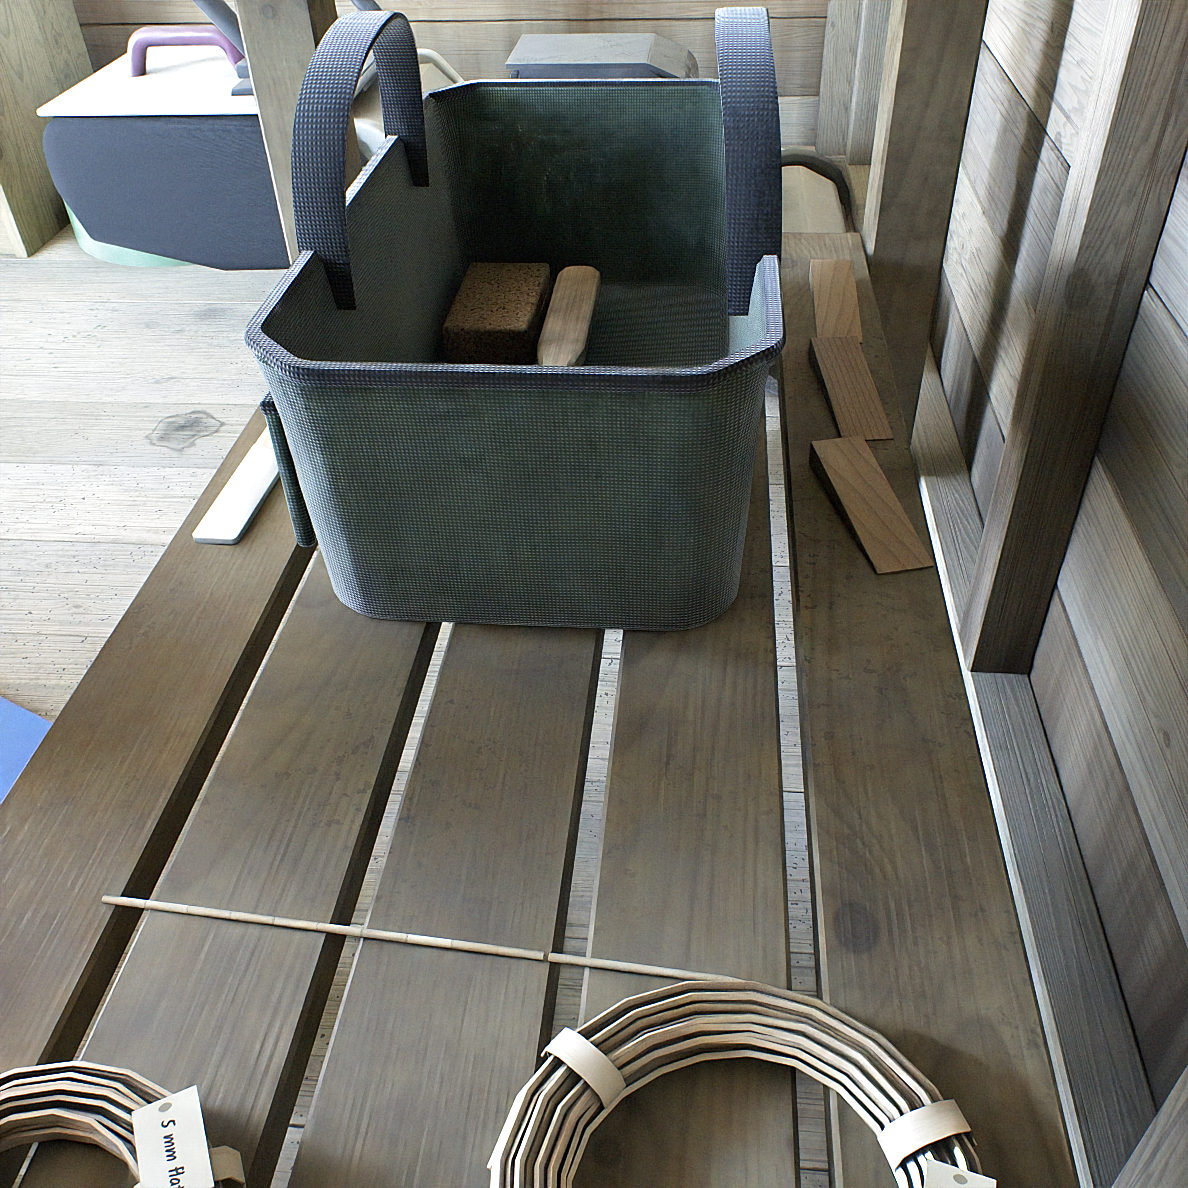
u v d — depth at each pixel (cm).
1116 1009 61.8
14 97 154.2
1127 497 64.7
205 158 115.9
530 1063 38.1
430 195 74.8
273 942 42.1
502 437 47.9
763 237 52.9
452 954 41.5
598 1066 35.9
